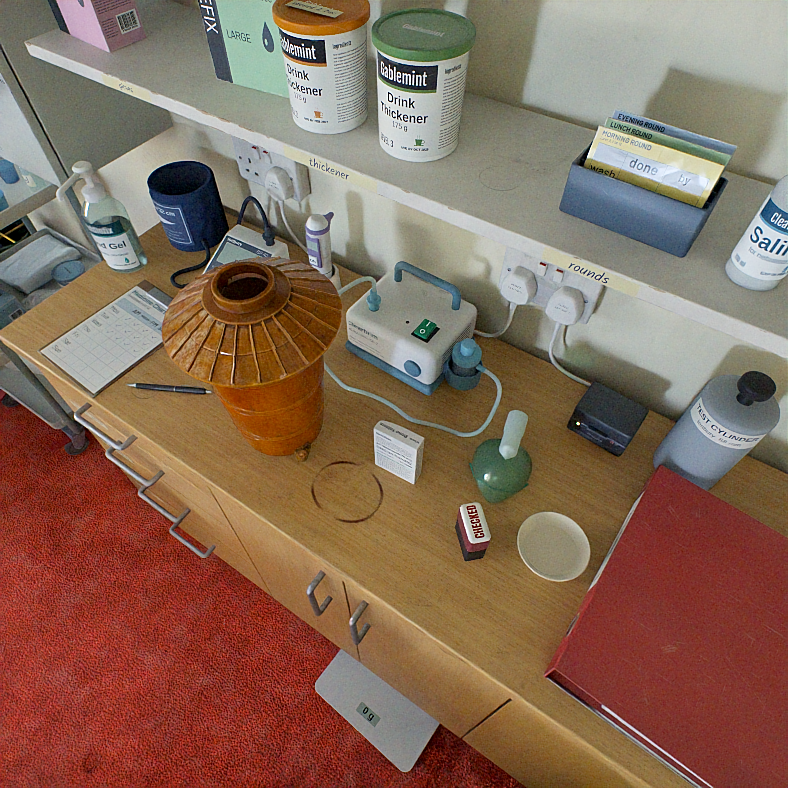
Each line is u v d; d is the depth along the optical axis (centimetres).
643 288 48.4
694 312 47.1
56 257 162.4
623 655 60.9
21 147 95.0
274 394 64.6
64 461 179.0
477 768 130.2
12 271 161.6
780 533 74.3
